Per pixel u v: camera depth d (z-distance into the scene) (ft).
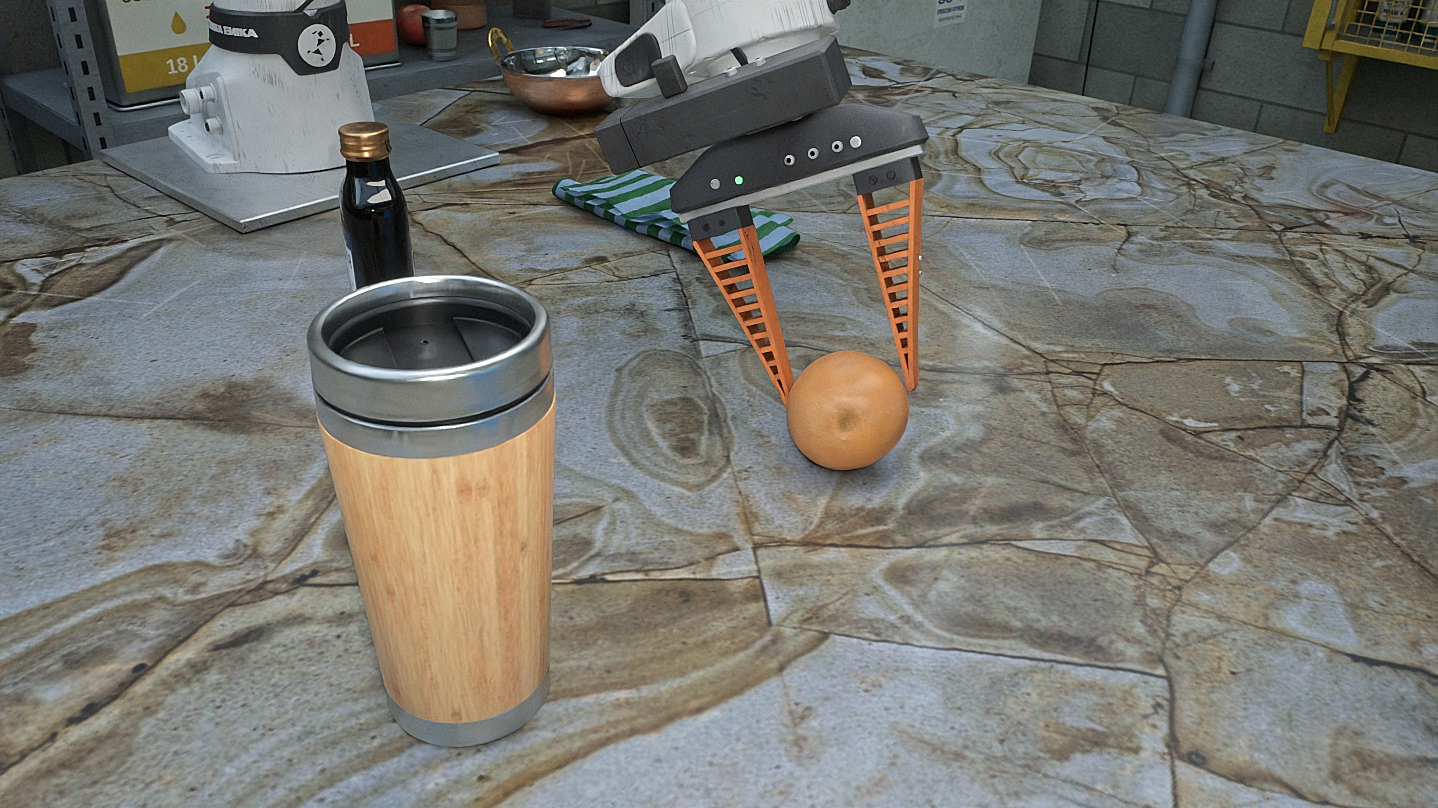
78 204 3.063
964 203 3.355
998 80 4.822
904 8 8.995
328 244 2.871
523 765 1.390
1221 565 1.812
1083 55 11.479
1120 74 11.279
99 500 1.845
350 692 1.487
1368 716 1.519
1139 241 3.131
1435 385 2.418
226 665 1.520
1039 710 1.509
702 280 2.758
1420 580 1.795
